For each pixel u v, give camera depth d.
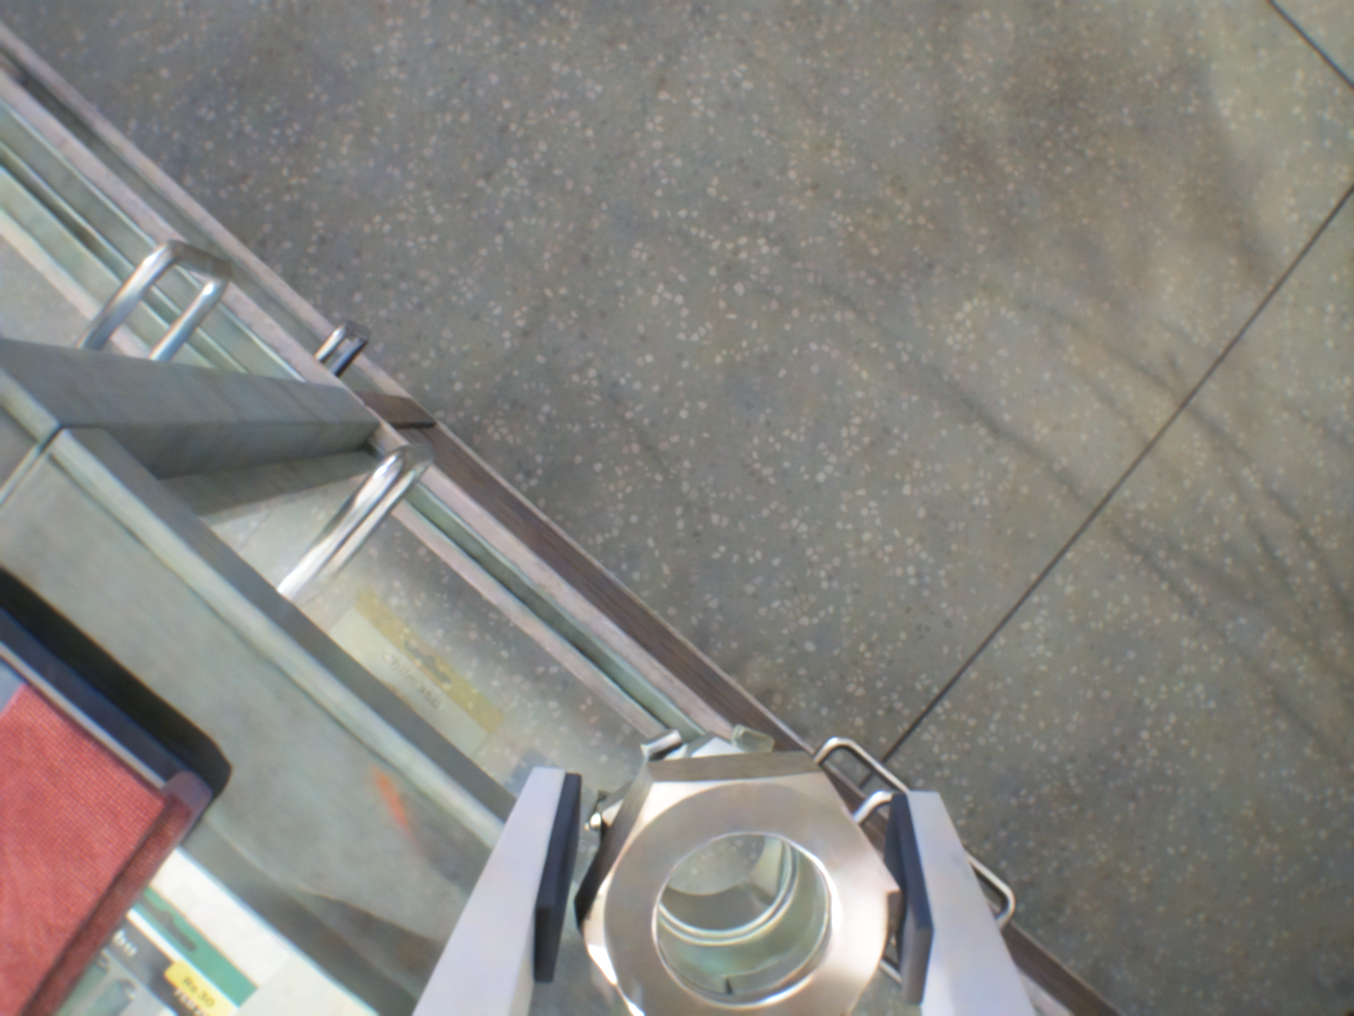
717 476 1.187
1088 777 1.217
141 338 0.743
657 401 1.181
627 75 1.170
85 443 0.268
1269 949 1.236
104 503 0.290
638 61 1.170
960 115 1.188
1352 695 1.232
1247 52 1.203
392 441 0.754
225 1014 0.517
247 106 1.150
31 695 0.235
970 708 1.208
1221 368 1.211
